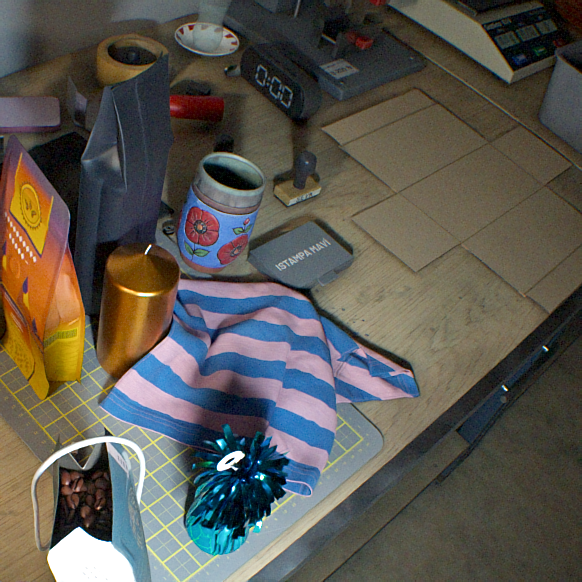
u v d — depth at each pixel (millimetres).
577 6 1507
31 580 713
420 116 1189
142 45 1123
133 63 1093
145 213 789
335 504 794
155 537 747
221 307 902
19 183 670
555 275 1025
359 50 1252
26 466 774
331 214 1029
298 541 767
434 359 916
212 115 1068
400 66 1244
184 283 901
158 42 1120
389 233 1017
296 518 776
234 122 1113
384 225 1025
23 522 743
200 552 744
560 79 1170
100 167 716
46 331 733
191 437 805
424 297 969
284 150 1091
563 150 1224
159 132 724
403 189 1079
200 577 731
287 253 953
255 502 660
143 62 1098
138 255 732
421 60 1269
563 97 1187
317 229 984
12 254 715
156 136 721
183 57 1196
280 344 857
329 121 1149
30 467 774
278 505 781
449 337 938
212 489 676
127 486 576
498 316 972
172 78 1157
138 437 802
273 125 1122
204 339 836
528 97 1305
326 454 808
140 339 780
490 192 1111
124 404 810
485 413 1598
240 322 870
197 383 832
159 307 748
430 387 892
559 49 1159
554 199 1131
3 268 745
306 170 986
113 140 697
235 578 739
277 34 1241
